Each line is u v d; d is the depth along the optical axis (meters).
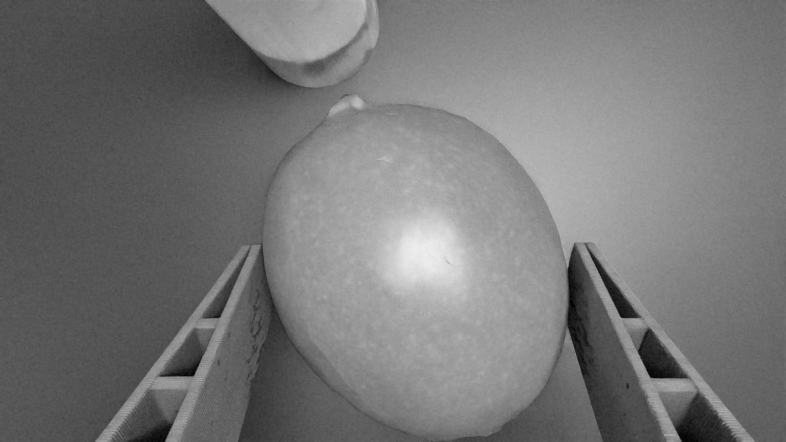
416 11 0.141
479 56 0.140
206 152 0.143
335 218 0.080
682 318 0.136
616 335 0.081
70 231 0.144
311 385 0.141
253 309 0.098
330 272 0.080
